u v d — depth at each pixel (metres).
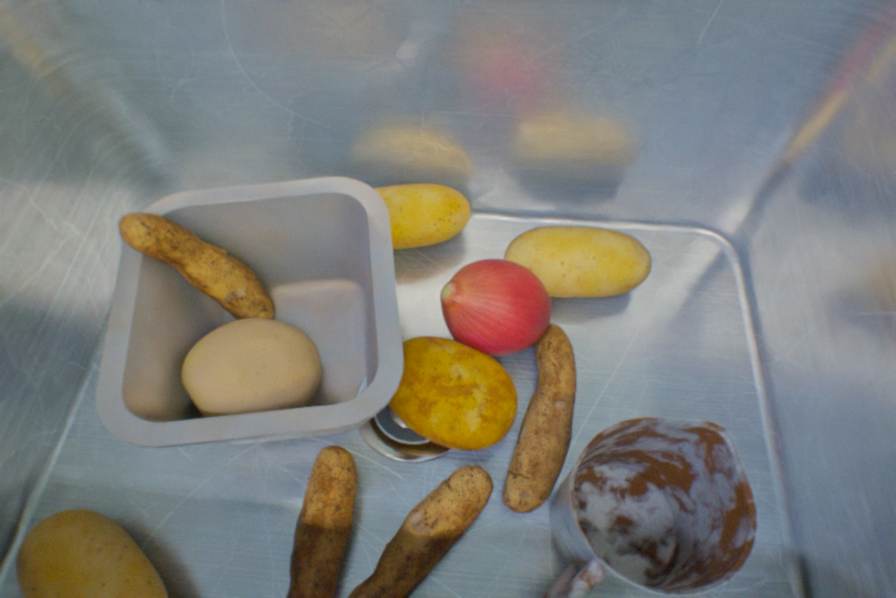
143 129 0.428
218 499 0.376
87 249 0.415
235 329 0.367
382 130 0.411
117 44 0.363
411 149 0.426
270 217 0.390
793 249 0.385
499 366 0.373
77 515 0.337
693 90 0.356
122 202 0.452
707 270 0.458
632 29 0.323
